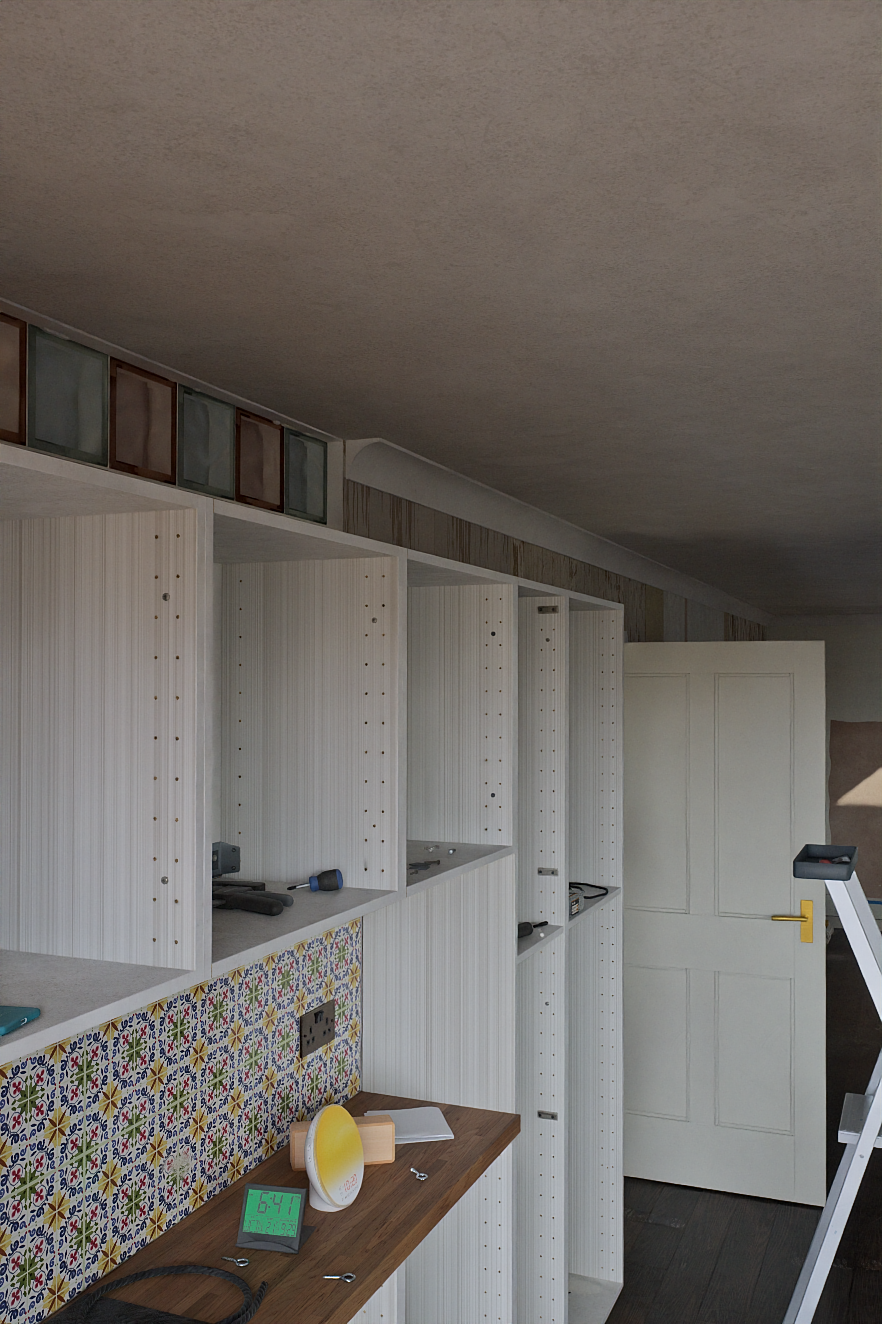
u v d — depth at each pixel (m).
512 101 1.105
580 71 1.050
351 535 1.847
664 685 4.417
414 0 0.941
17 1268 1.685
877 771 9.333
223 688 2.139
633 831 4.452
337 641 2.053
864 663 9.378
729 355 1.962
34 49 1.015
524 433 2.582
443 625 2.626
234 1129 2.213
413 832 2.648
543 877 2.949
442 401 2.288
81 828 1.517
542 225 1.405
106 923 1.500
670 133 1.168
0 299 1.668
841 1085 5.459
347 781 2.043
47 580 1.542
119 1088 1.898
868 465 2.953
